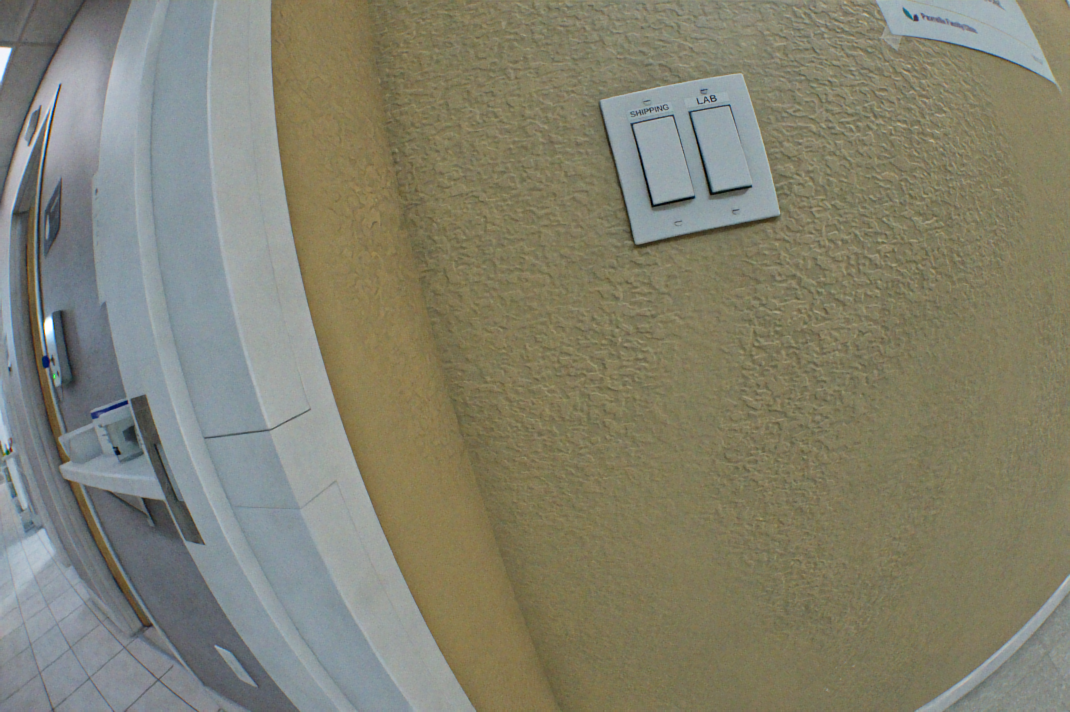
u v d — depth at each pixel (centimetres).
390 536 24.1
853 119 27.2
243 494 17.3
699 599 36.6
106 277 17.5
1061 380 24.5
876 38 25.0
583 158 31.8
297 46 22.2
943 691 33.2
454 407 37.3
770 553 34.6
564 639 40.2
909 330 29.1
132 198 14.5
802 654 36.0
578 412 35.3
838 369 30.9
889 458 31.1
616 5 28.9
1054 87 16.3
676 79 29.4
